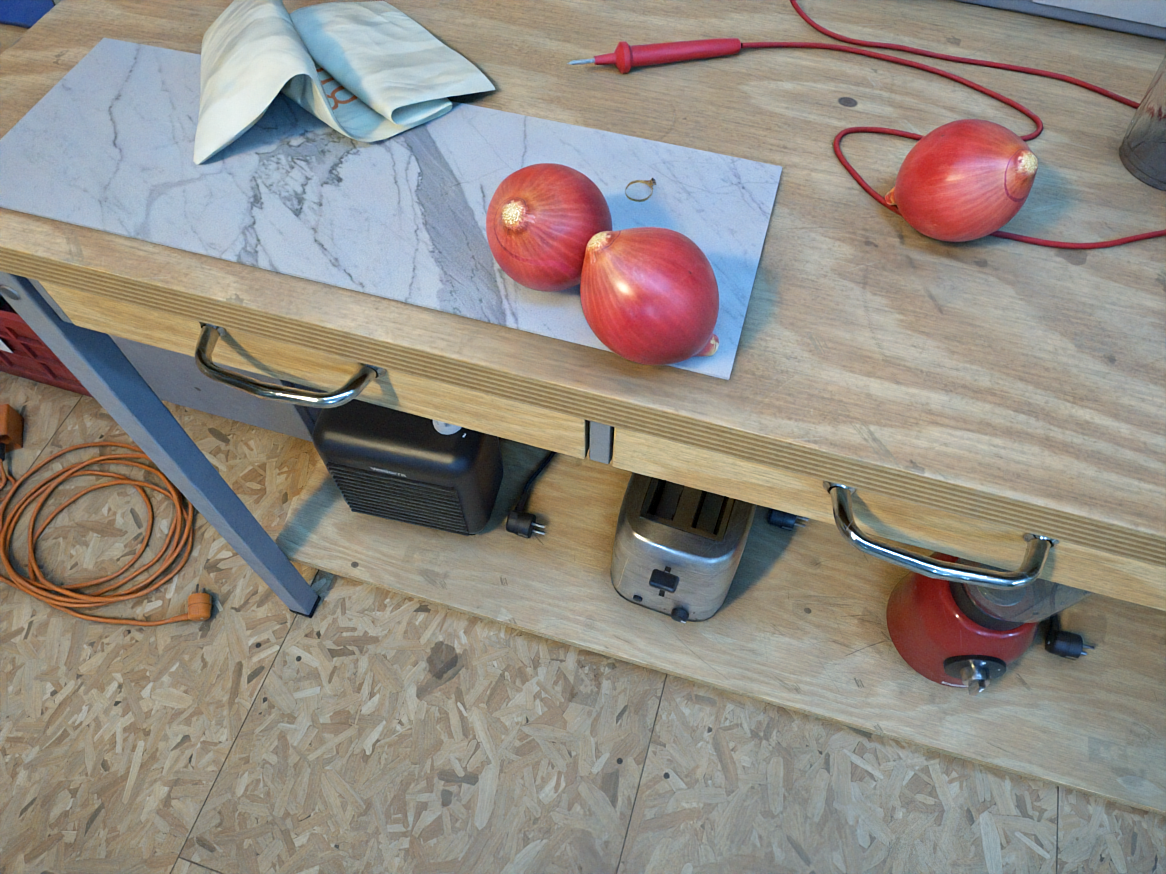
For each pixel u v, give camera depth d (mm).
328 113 514
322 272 488
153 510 1381
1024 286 488
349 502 1134
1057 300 482
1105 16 620
